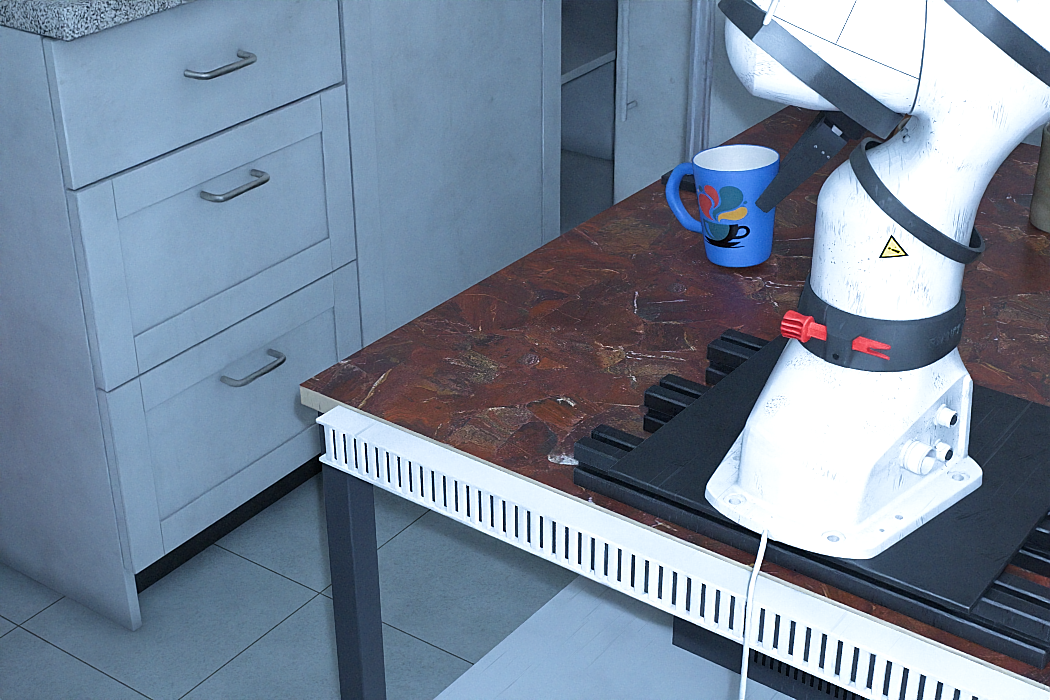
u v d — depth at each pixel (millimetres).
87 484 2106
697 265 1617
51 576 2265
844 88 1022
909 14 1001
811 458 1092
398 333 1486
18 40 1807
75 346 1990
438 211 2500
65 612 2231
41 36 1783
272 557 2348
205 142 2018
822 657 1106
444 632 2187
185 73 1957
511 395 1379
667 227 1705
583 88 3444
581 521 1210
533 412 1353
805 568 1135
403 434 1327
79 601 2246
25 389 2102
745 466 1131
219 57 2003
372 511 1470
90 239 1898
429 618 2215
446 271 2565
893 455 1099
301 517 2442
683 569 1154
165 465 2126
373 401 1371
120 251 1945
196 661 2133
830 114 1465
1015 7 995
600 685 1741
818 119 1571
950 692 1044
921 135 1064
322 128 2204
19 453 2179
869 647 1072
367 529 1471
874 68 1015
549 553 1236
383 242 2400
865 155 1090
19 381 2103
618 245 1663
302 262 2247
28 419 2129
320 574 2309
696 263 1622
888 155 1089
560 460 1283
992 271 1600
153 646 2162
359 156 2288
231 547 2371
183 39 1942
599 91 3422
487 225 2630
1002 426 1238
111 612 2205
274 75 2098
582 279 1589
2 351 2098
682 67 2601
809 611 1108
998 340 1466
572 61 2863
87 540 2164
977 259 1627
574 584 1907
